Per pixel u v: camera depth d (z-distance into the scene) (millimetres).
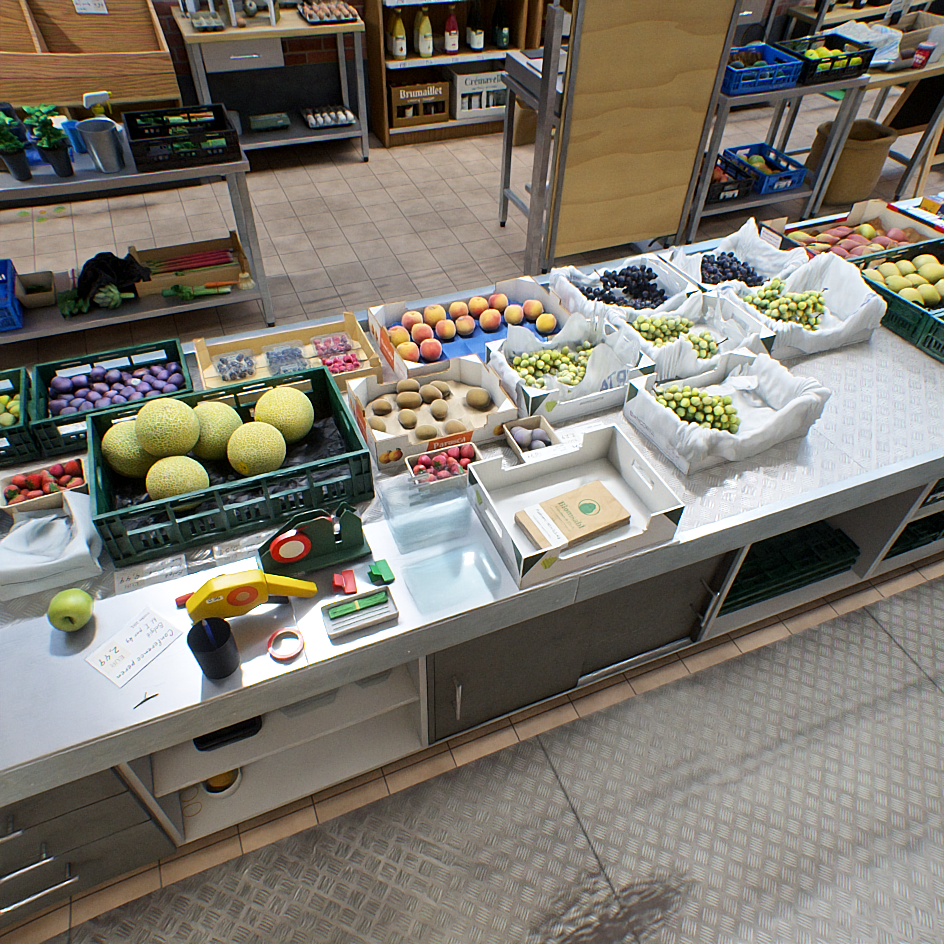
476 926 1818
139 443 1760
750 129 5479
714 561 1993
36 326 3140
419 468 1808
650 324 2293
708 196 4115
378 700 1806
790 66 3666
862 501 1927
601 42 3177
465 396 2132
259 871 1887
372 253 4063
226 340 2309
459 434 1923
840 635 2440
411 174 4767
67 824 1518
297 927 1804
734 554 1956
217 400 2048
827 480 1875
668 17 3221
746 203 4184
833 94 6022
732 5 3304
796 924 1849
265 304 3432
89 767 1376
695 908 1863
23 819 1442
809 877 1924
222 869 1888
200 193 4473
